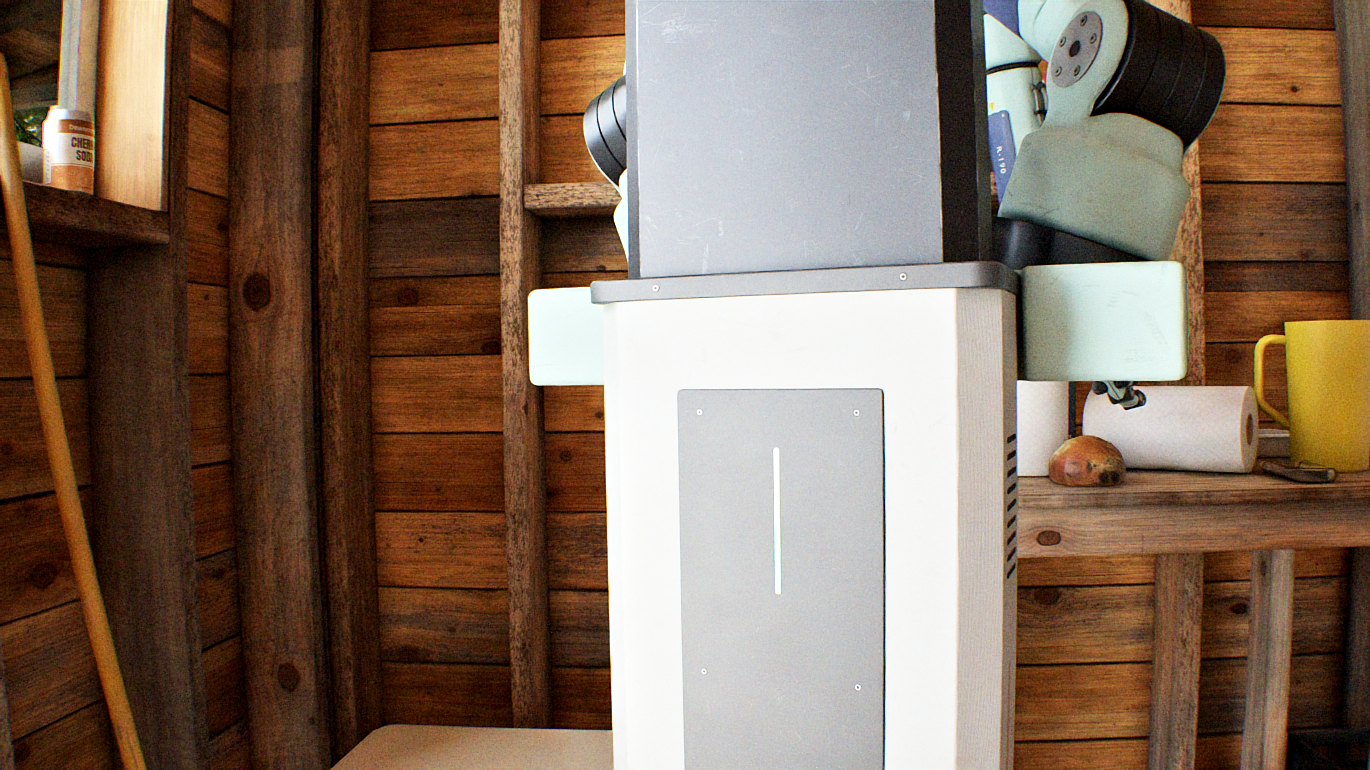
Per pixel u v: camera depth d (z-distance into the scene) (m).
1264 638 1.703
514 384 1.881
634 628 0.721
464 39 2.030
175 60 1.429
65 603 1.387
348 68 1.938
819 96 0.675
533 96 1.959
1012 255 0.819
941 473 0.633
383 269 2.051
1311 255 1.905
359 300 2.000
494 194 2.031
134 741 1.074
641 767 0.722
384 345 2.054
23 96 3.977
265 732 1.870
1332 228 1.900
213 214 1.806
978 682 0.637
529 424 1.909
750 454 0.681
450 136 2.036
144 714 1.451
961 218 0.650
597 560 2.028
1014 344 0.692
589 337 0.837
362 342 2.013
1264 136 1.908
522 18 1.874
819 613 0.664
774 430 0.674
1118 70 0.787
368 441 2.034
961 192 0.650
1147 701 1.947
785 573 0.673
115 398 1.444
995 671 0.642
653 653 0.715
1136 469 1.500
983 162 0.678
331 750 1.925
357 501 1.974
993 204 1.898
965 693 0.634
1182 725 1.796
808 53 0.677
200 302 1.764
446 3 2.032
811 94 0.677
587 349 0.838
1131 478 1.391
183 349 1.462
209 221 1.792
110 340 1.443
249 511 1.863
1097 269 0.681
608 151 0.998
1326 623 1.914
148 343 1.438
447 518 2.051
